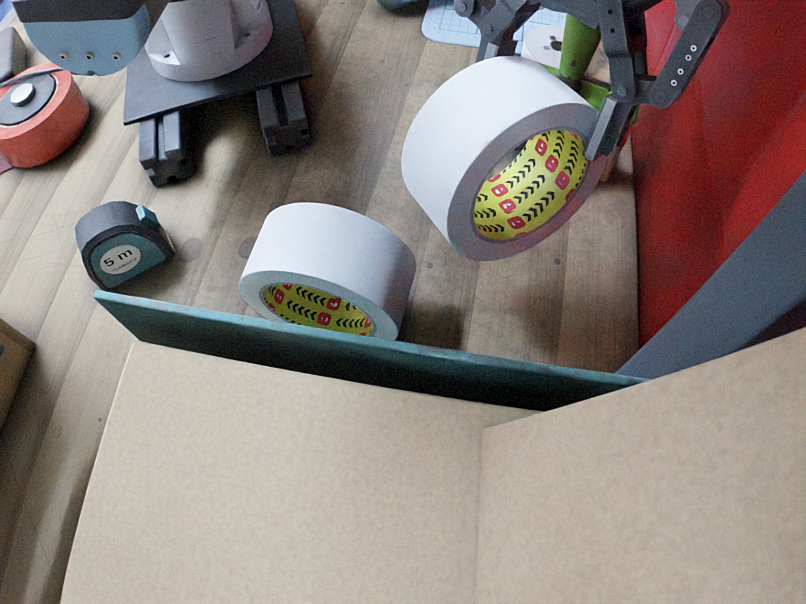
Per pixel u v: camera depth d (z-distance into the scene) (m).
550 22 0.579
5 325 0.385
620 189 0.480
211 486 0.201
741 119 0.281
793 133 0.223
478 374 0.216
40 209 0.488
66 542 0.359
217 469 0.203
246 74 0.487
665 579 0.120
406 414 0.212
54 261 0.462
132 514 0.196
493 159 0.266
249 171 0.495
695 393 0.130
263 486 0.201
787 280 0.156
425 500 0.198
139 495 0.199
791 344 0.109
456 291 0.440
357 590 0.184
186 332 0.237
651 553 0.127
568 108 0.262
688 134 0.365
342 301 0.419
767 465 0.107
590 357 0.414
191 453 0.206
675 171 0.387
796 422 0.103
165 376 0.219
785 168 0.231
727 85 0.300
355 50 0.562
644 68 0.250
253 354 0.246
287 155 0.502
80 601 0.180
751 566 0.102
